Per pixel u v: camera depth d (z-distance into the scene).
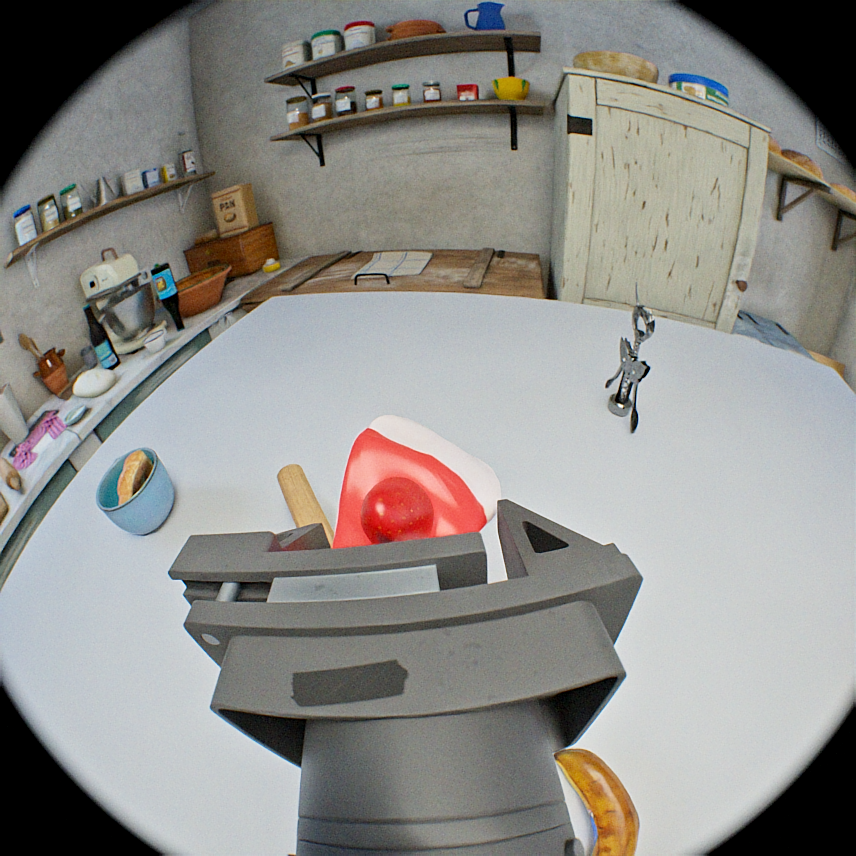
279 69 0.909
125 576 0.316
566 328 0.716
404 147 1.168
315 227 1.498
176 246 1.352
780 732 0.134
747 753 0.136
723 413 0.485
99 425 0.715
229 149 1.222
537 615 0.063
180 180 1.063
